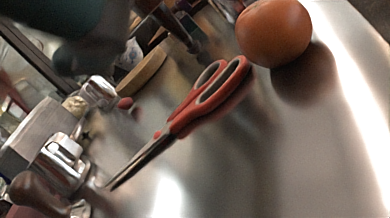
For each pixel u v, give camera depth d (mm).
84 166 389
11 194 237
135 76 516
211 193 172
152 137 288
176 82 390
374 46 152
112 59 68
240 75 245
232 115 221
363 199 98
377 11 1463
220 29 423
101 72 75
